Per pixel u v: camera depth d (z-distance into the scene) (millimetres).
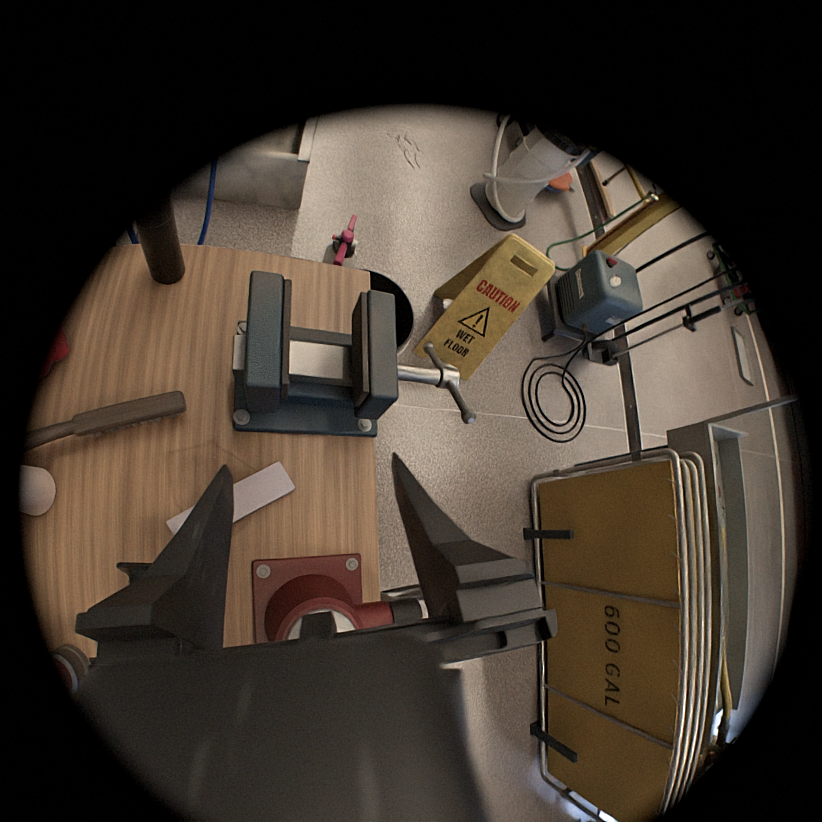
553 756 1588
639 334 2273
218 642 139
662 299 2472
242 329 423
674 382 2404
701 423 1243
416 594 568
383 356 375
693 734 1052
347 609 357
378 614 409
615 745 1267
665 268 2571
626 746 1219
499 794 1564
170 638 104
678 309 1520
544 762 1631
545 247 1970
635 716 1197
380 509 1438
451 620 124
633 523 1241
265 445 447
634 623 1229
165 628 99
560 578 1583
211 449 420
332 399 439
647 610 1182
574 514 1505
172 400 373
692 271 2813
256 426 429
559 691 1556
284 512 450
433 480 1545
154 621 93
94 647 349
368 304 375
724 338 2920
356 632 122
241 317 444
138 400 359
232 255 442
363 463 497
